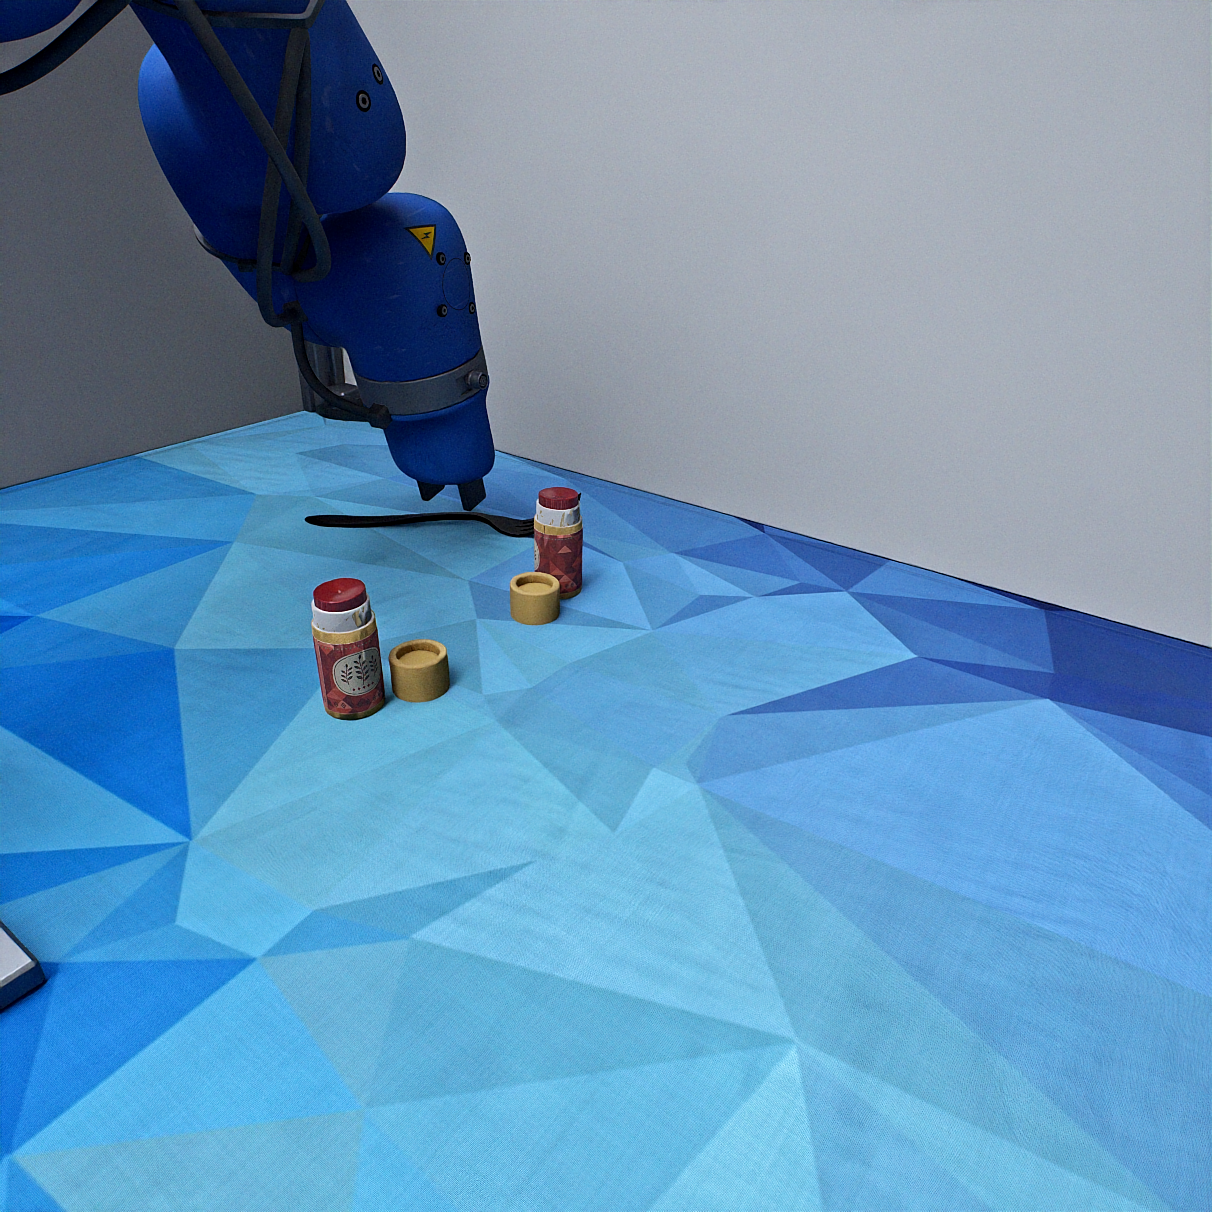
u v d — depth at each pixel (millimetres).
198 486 645
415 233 444
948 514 526
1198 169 399
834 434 550
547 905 304
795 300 533
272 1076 247
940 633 478
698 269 563
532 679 429
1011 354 473
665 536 584
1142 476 458
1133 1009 273
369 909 300
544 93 580
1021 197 443
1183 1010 273
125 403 686
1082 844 336
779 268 531
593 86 558
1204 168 397
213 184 404
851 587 524
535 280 642
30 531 568
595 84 557
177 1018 262
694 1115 240
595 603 499
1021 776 371
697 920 299
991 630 482
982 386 488
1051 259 446
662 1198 221
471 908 302
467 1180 224
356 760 371
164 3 327
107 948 284
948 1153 232
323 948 286
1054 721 407
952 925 300
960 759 381
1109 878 321
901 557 555
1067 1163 231
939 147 456
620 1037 260
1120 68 401
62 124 596
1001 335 473
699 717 404
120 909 298
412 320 460
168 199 667
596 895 308
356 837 331
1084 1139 237
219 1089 243
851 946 291
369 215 444
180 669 429
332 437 754
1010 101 431
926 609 502
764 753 381
